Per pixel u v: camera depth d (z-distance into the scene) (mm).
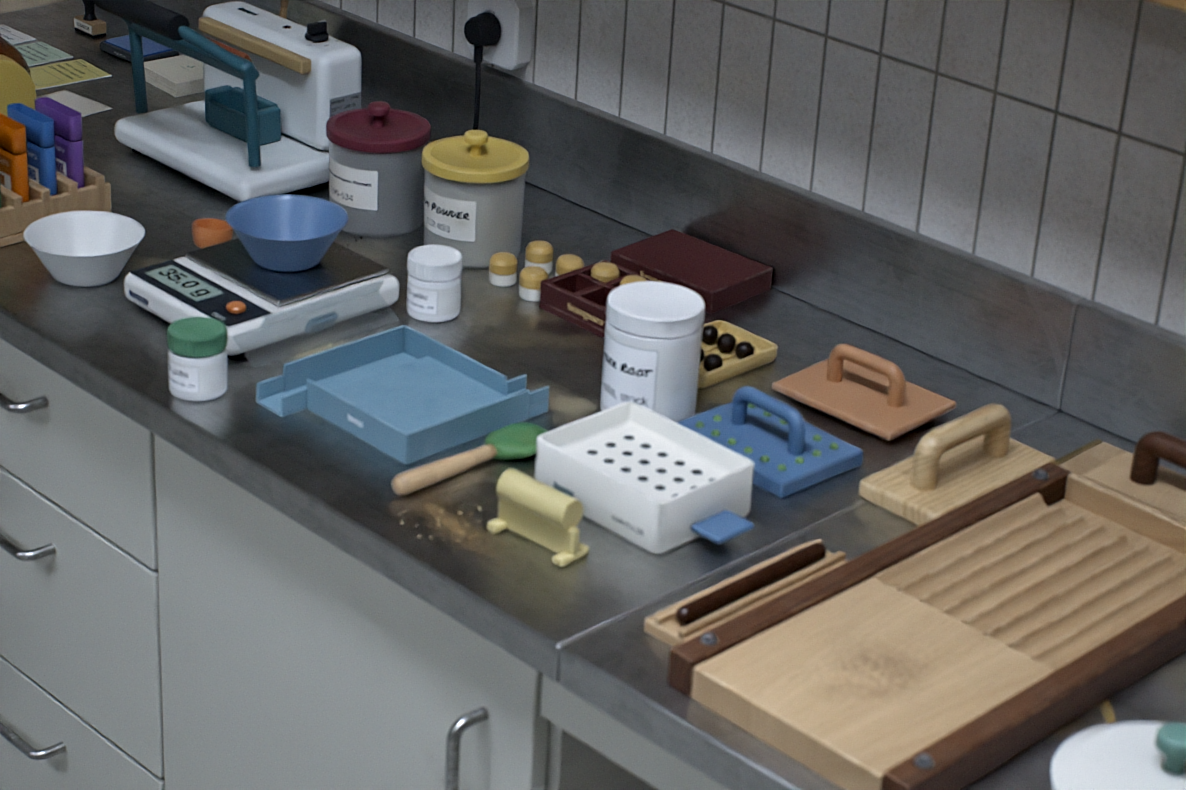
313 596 2022
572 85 2559
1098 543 1903
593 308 2259
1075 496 1986
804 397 2133
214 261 2271
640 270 2375
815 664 1701
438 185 2373
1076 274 2137
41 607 2402
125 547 2240
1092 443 2053
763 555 1897
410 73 2724
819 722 1634
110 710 2353
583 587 1837
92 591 2312
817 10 2276
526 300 2333
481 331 2261
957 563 1853
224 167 2518
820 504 1981
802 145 2338
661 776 1742
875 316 2302
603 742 1782
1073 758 1542
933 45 2185
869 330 2311
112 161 2620
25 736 2511
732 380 2191
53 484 2311
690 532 1903
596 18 2503
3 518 2410
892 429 2080
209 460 2047
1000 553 1880
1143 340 2079
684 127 2451
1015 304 2172
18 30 3027
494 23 2574
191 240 2427
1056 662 1736
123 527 2232
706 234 2442
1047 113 2112
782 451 2031
